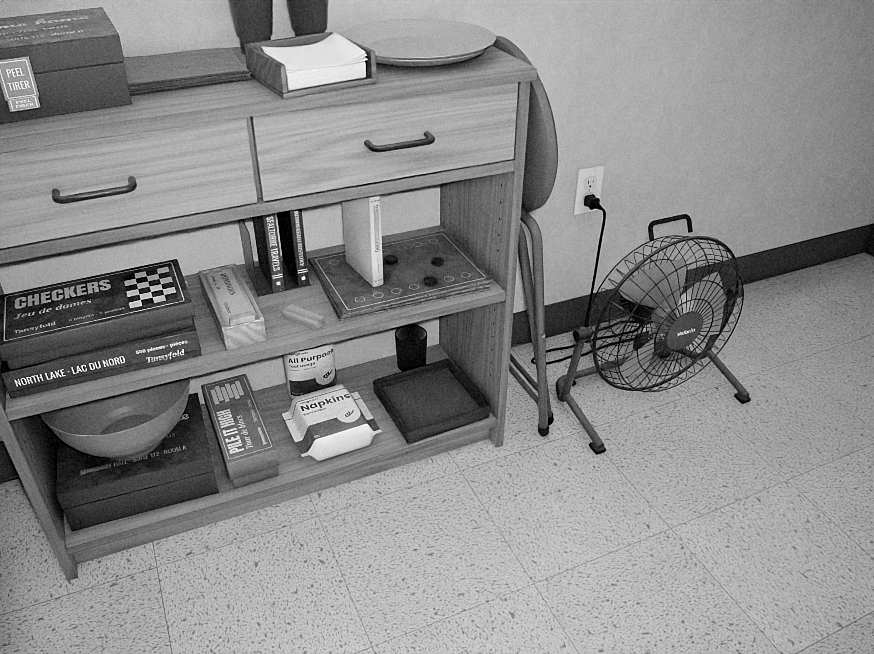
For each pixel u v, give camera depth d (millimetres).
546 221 1734
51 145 918
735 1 1624
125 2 1139
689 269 2036
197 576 1313
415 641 1215
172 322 1159
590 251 1845
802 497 1483
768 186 1995
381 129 1097
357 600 1279
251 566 1333
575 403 1641
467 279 1373
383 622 1244
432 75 1099
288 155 1058
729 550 1374
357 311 1282
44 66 909
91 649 1189
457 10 1373
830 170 2071
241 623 1237
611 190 1767
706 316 1638
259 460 1366
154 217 1023
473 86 1111
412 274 1386
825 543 1386
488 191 1342
